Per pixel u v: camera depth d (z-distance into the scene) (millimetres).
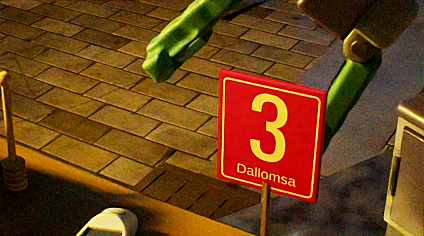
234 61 2602
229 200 1870
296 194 440
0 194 629
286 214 906
